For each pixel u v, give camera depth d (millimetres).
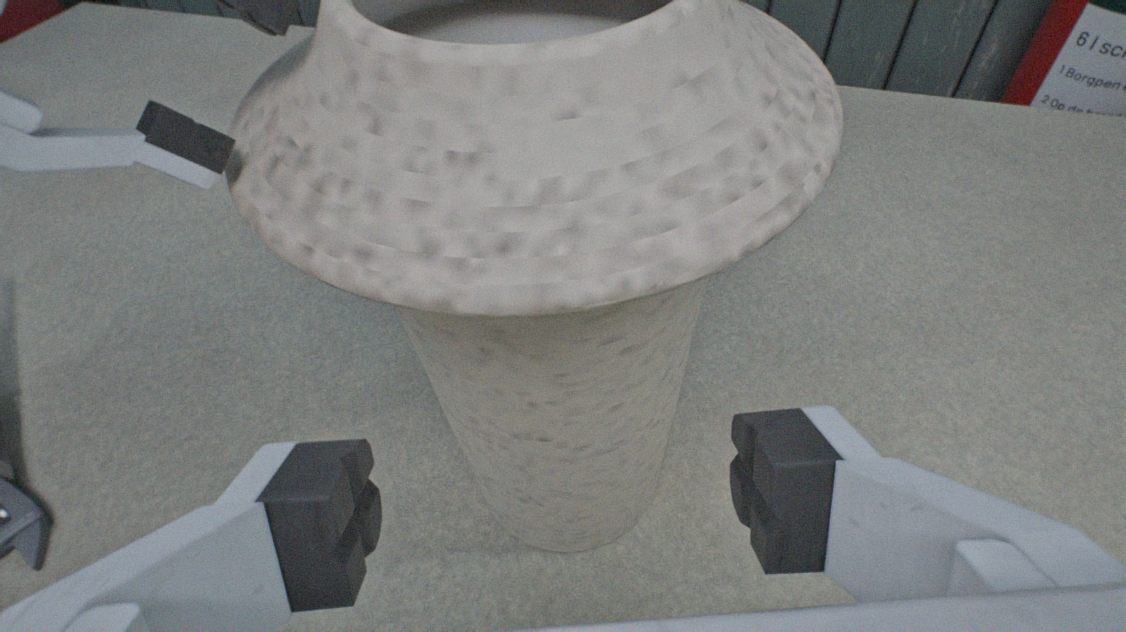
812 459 79
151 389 424
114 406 416
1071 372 404
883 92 643
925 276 466
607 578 329
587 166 135
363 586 331
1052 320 433
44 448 396
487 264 131
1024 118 601
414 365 429
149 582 64
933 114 612
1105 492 349
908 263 476
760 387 406
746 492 92
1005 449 369
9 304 485
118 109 683
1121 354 412
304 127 153
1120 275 459
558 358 188
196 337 455
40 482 380
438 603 324
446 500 362
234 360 439
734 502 97
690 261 133
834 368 413
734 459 98
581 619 316
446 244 133
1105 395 391
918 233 498
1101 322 430
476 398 220
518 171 134
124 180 592
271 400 414
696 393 405
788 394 401
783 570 84
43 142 127
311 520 78
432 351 208
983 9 808
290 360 437
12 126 123
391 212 137
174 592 67
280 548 79
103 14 862
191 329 460
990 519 64
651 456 285
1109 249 477
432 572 335
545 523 304
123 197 574
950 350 419
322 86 151
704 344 431
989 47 837
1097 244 481
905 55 877
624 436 245
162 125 140
